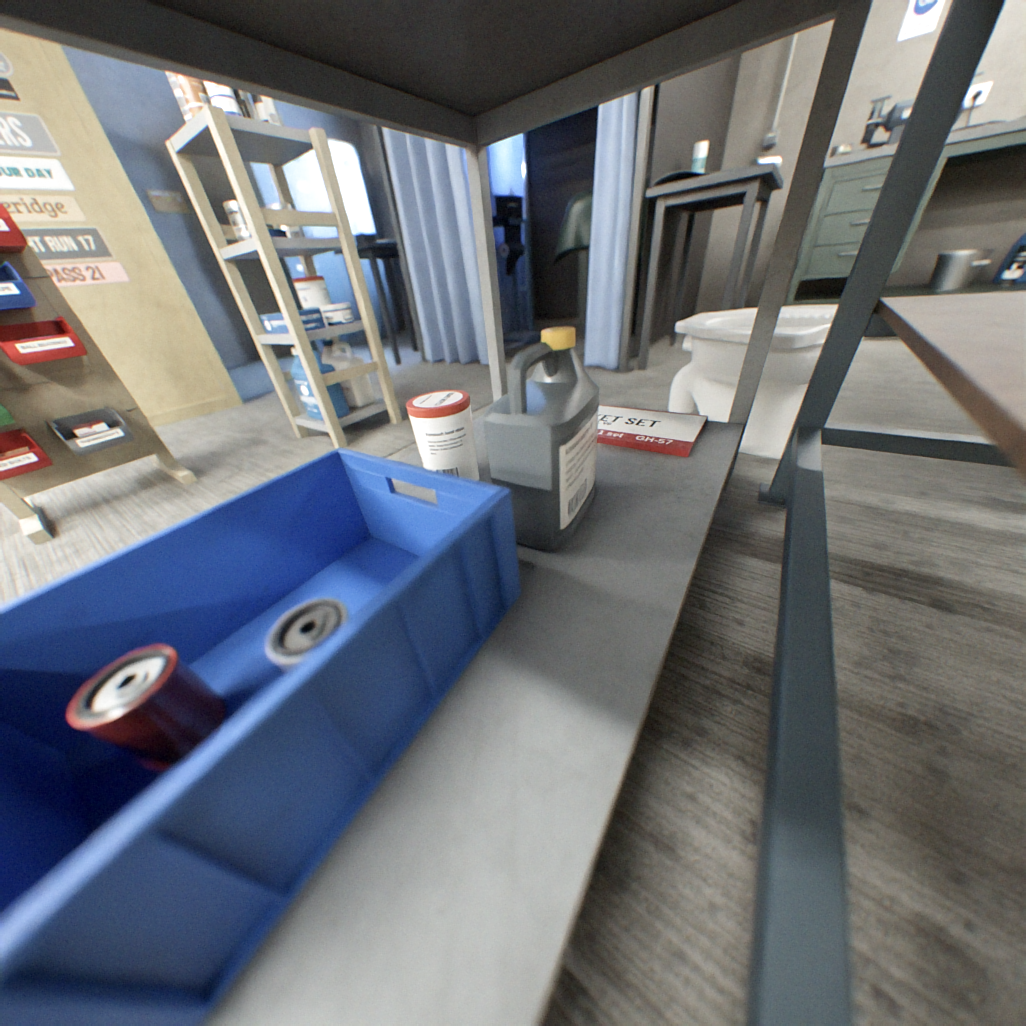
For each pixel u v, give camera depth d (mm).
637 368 2078
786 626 382
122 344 1891
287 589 490
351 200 3887
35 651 309
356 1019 208
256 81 525
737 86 2471
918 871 358
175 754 305
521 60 645
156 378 2022
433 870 257
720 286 3057
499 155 3087
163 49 448
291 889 247
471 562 354
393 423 1691
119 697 282
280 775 223
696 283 2946
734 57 2236
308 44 538
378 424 1701
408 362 2974
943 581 641
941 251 2332
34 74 1472
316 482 489
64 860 241
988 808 390
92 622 335
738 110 2521
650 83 667
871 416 1235
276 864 237
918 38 2021
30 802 257
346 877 259
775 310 712
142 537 1050
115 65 2730
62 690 329
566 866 252
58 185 1599
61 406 1152
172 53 455
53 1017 147
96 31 407
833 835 245
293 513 472
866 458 1012
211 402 2208
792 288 2305
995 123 1643
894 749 443
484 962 221
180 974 198
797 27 545
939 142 520
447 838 271
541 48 617
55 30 387
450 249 2280
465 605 363
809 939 210
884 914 337
